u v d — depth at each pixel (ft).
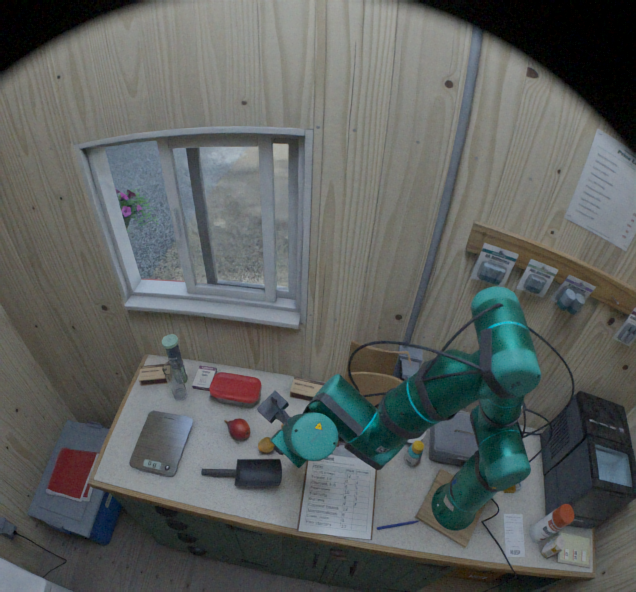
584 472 3.316
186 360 5.109
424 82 1.751
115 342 5.121
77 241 3.641
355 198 2.780
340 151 2.439
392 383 3.880
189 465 4.437
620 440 3.306
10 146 2.504
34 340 5.429
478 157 2.133
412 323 3.695
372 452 2.943
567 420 3.823
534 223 2.413
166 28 1.604
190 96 2.171
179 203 3.246
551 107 1.505
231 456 4.478
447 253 2.982
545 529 3.643
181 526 5.096
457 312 3.497
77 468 6.472
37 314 4.856
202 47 1.772
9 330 5.107
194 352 4.989
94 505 6.199
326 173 2.639
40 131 2.400
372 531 4.052
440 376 2.178
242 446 4.532
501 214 2.475
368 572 5.243
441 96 1.807
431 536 4.011
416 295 3.430
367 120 2.154
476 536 3.984
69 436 6.781
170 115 2.333
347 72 1.838
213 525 4.846
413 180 2.495
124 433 4.639
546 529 3.628
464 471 3.423
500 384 1.945
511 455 2.832
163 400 4.836
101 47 1.702
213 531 5.094
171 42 1.724
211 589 6.683
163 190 12.991
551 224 2.348
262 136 2.501
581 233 2.274
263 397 4.821
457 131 1.973
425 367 2.361
